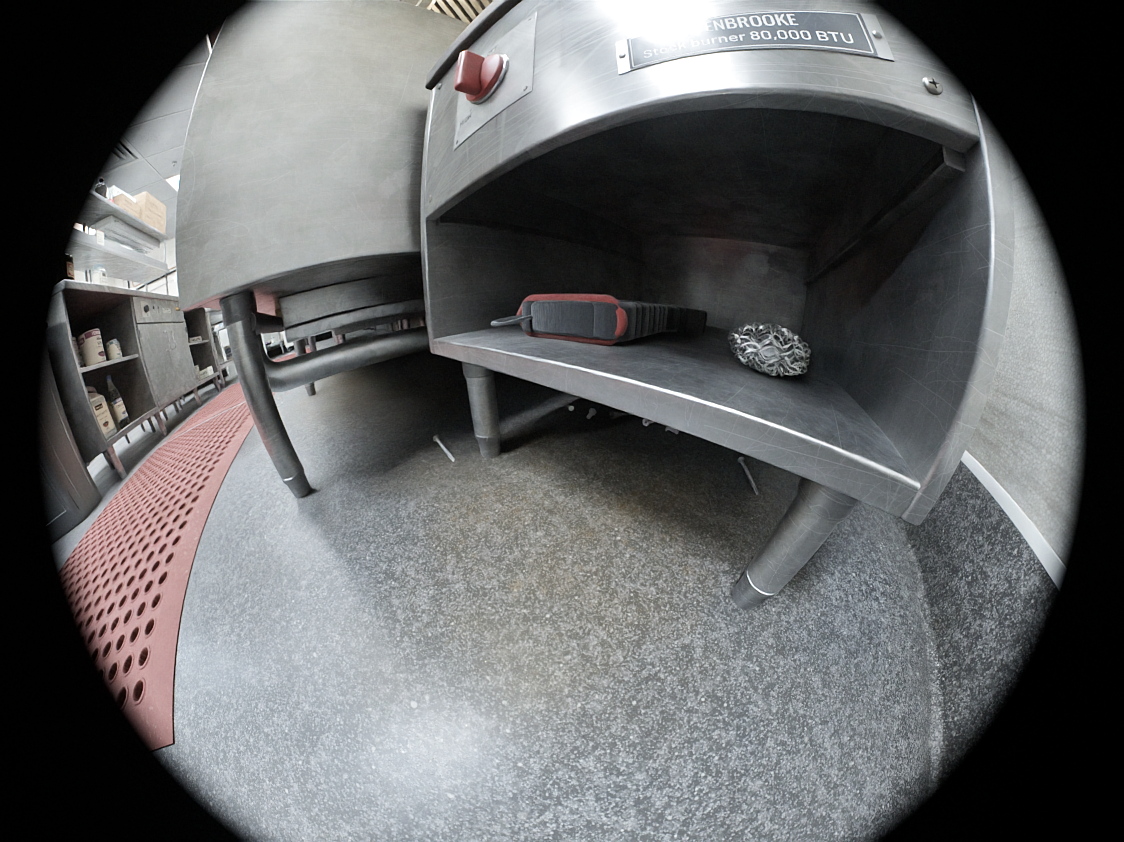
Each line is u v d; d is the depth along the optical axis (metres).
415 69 0.097
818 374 0.190
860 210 0.082
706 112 0.087
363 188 0.171
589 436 0.433
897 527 0.160
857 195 0.077
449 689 0.112
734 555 0.211
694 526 0.254
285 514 0.223
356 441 0.406
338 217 0.168
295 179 0.103
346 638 0.123
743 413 0.098
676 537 0.243
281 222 0.118
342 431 0.440
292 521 0.216
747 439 0.099
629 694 0.114
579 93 0.069
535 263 0.359
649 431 0.447
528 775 0.061
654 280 0.589
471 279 0.295
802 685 0.077
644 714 0.098
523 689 0.119
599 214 0.407
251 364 0.167
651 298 0.616
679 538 0.241
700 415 0.112
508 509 0.285
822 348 0.237
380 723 0.072
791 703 0.069
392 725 0.074
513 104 0.093
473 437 0.428
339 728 0.054
